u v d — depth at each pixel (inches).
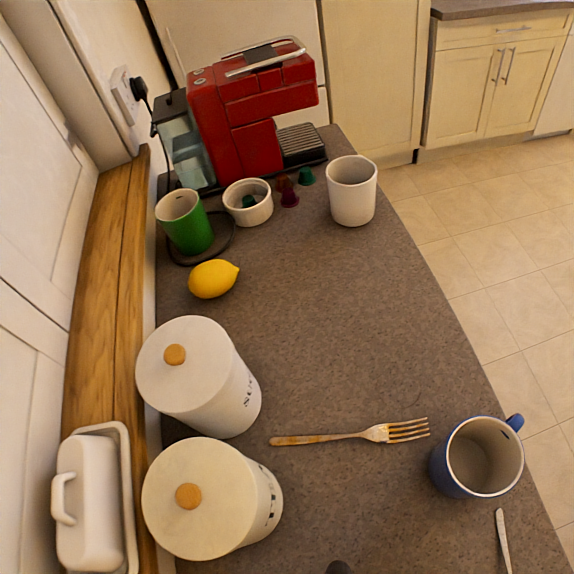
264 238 24.56
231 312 21.70
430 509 13.84
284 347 19.76
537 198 66.57
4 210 14.01
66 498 10.60
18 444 11.44
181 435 17.99
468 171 74.40
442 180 74.11
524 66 57.33
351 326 19.69
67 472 10.90
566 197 65.27
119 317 17.27
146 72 36.61
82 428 13.65
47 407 13.73
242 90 21.45
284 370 19.01
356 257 22.21
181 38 43.45
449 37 51.60
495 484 12.21
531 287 55.99
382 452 15.73
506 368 49.66
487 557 12.13
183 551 9.95
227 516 10.37
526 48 53.92
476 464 14.24
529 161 73.15
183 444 12.05
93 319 17.55
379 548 13.38
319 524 14.46
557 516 36.84
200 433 17.89
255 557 14.07
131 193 23.11
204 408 13.09
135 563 10.42
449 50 53.38
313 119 59.03
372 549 13.41
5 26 15.32
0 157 14.16
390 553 13.16
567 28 51.02
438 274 61.31
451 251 63.44
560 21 50.13
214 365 13.51
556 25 50.74
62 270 17.87
